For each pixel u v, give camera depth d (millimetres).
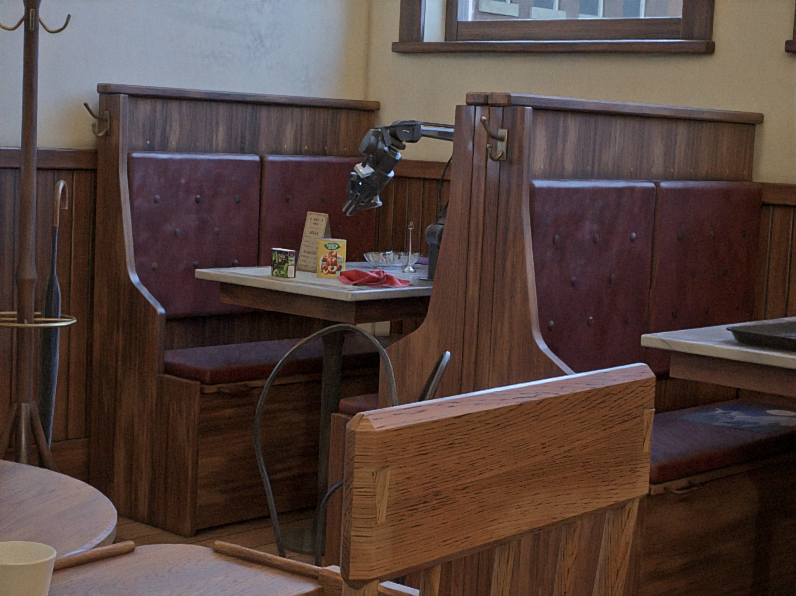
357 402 3858
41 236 4385
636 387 1070
